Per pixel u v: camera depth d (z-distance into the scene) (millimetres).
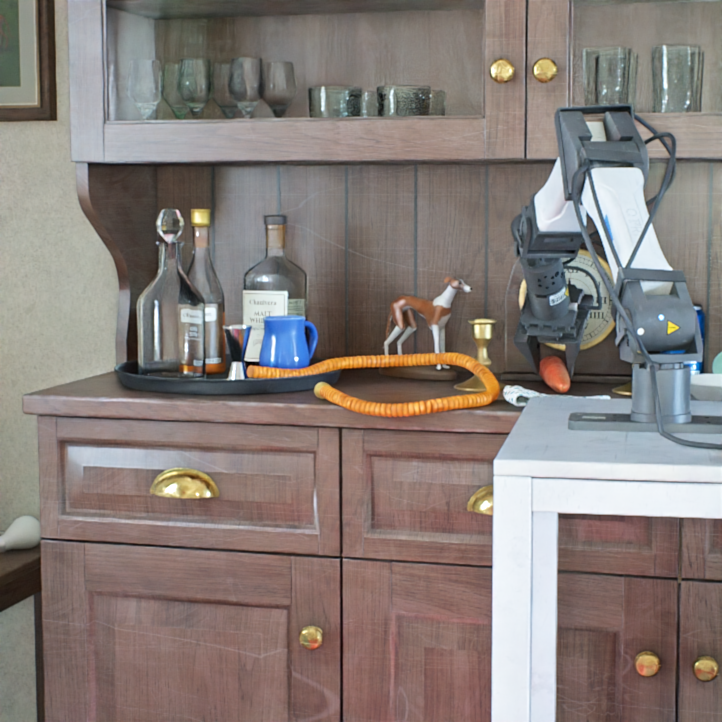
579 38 2390
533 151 2145
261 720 2208
